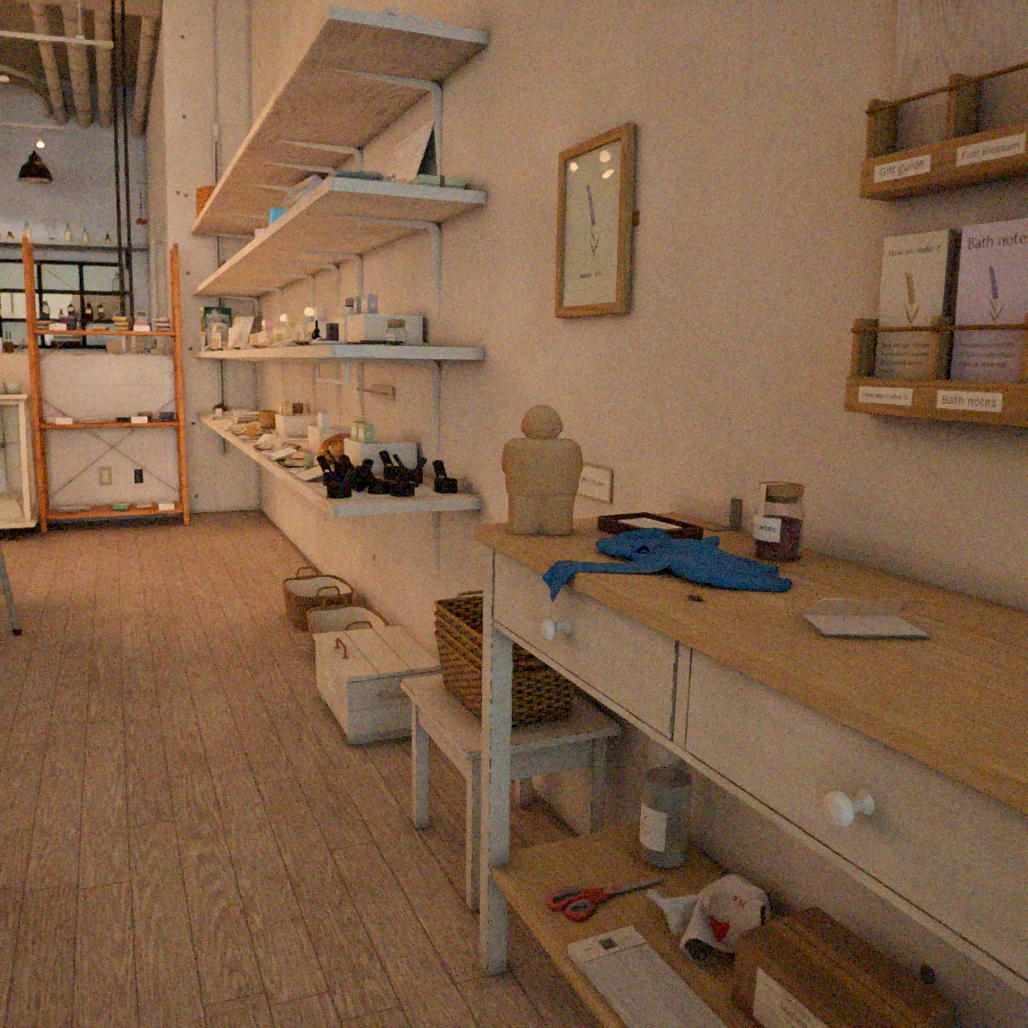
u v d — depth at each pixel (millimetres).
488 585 1435
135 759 2371
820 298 1245
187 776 2284
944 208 1028
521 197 2116
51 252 8704
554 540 1328
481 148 2320
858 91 1151
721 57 1404
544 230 2016
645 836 1523
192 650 3278
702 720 920
